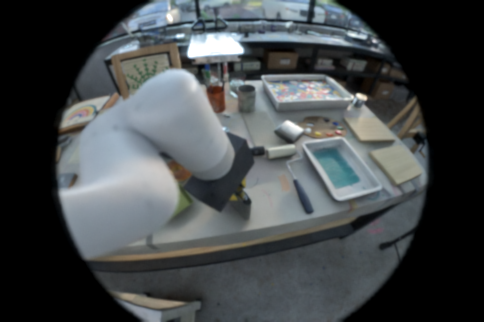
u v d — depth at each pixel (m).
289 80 0.953
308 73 1.996
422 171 0.548
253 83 0.992
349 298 0.850
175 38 1.609
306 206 0.445
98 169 0.105
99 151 0.116
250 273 0.977
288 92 0.848
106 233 0.095
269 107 0.810
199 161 0.191
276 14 6.865
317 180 0.526
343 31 2.183
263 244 0.912
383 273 0.918
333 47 1.769
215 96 0.701
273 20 2.107
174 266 0.827
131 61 0.615
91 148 0.120
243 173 0.322
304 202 0.452
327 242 1.093
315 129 0.693
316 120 0.737
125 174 0.103
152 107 0.128
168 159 0.581
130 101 0.149
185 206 0.459
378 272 0.930
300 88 0.885
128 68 0.626
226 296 0.892
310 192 0.497
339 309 0.813
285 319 0.806
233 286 0.928
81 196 0.079
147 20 5.369
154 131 0.139
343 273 0.956
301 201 0.461
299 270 0.983
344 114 0.785
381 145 0.641
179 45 1.531
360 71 2.163
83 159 0.119
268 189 0.503
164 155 0.568
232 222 0.436
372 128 0.688
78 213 0.078
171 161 0.540
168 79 0.141
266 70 1.980
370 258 1.001
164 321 0.396
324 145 0.624
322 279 0.942
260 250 0.890
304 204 0.450
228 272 0.980
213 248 0.895
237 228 0.425
